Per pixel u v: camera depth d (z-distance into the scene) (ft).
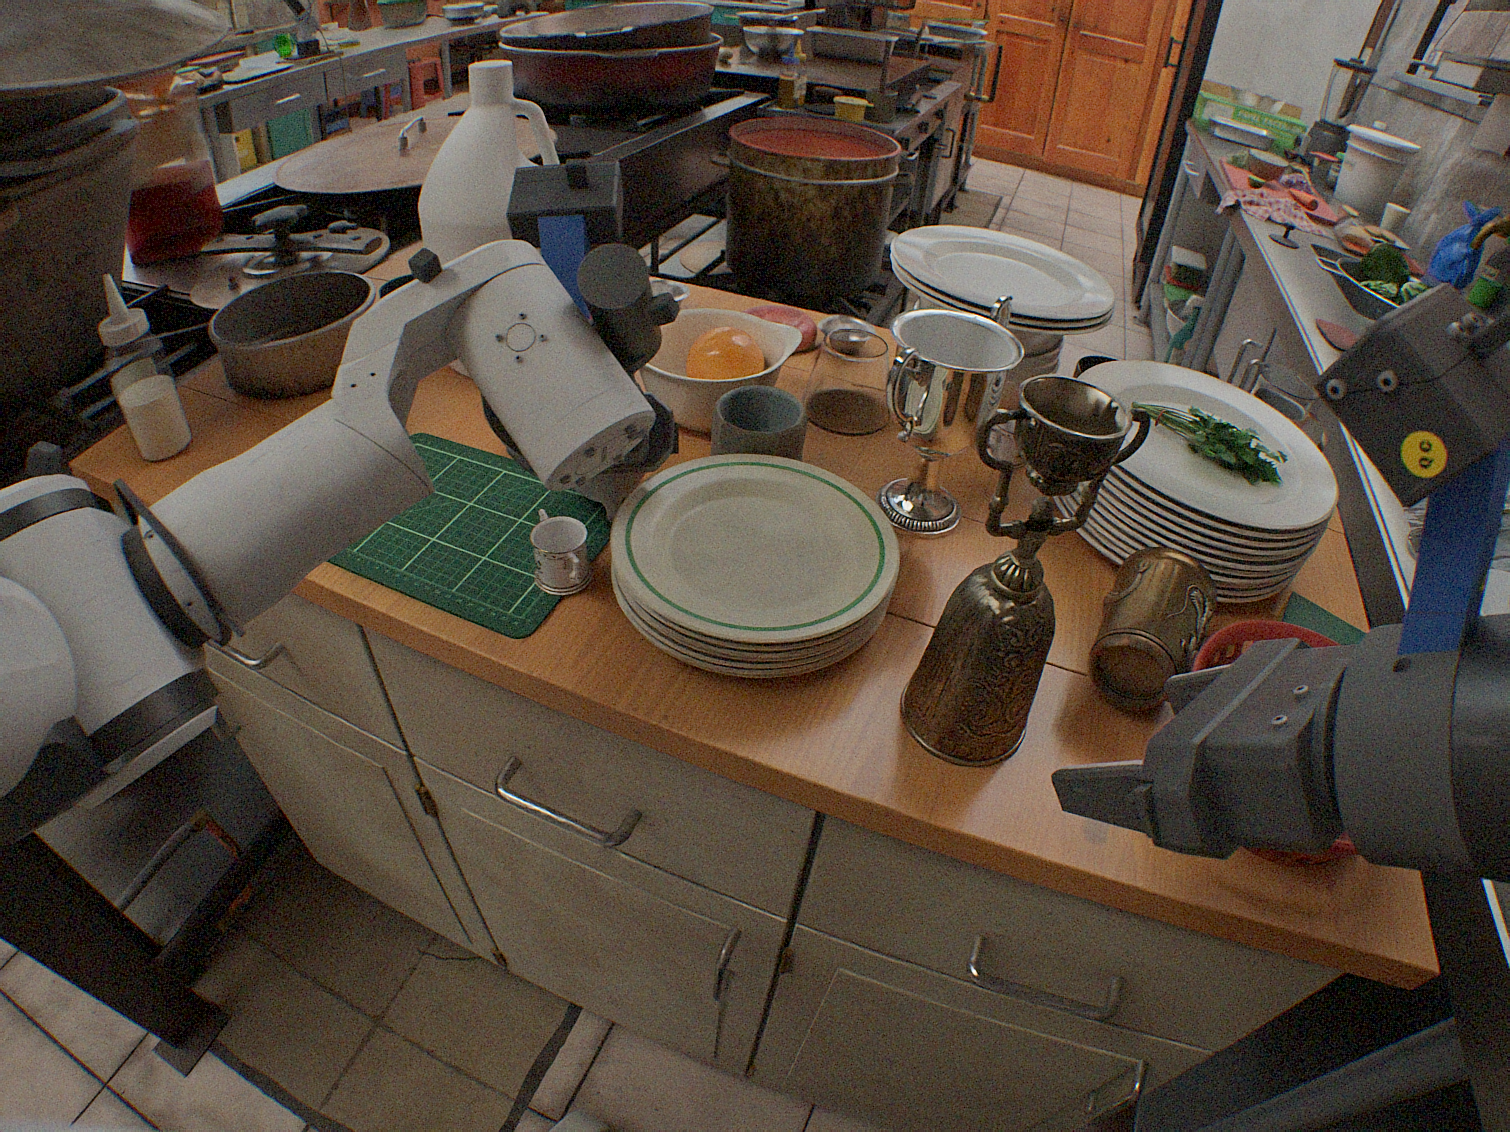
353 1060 3.500
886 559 1.865
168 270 3.904
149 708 0.924
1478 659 0.639
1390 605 2.178
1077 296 2.422
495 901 3.041
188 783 4.174
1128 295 11.438
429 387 2.650
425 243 2.426
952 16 15.135
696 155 6.460
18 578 0.845
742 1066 3.275
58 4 1.778
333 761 2.792
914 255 2.492
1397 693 0.703
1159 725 1.746
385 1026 3.662
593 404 1.235
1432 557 0.662
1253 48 8.166
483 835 2.588
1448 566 0.650
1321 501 1.910
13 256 2.200
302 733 2.761
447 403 2.578
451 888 3.186
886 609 1.906
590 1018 3.827
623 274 1.250
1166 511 1.909
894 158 5.987
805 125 6.685
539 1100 3.476
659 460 1.924
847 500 2.027
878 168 5.862
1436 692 0.662
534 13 12.429
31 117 2.142
